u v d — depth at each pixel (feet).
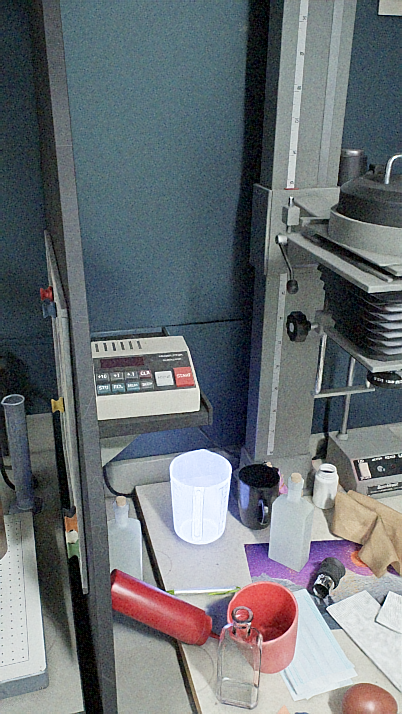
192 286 4.080
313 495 4.274
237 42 3.544
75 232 2.064
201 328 4.196
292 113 3.344
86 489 2.161
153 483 4.563
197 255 4.001
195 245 3.971
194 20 3.439
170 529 4.029
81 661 5.184
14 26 3.227
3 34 3.229
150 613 3.069
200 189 3.832
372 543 3.698
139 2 3.333
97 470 2.134
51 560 3.274
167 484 4.469
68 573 3.194
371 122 3.947
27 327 3.898
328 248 2.632
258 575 3.669
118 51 3.402
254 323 3.974
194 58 3.519
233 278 4.134
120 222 3.785
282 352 3.944
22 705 2.524
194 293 4.103
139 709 3.006
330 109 3.386
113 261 3.872
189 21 3.435
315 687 2.957
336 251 2.589
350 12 3.212
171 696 3.071
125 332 4.062
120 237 3.822
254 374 4.068
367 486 4.273
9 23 3.216
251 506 3.920
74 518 2.652
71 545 2.698
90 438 2.120
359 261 2.430
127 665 3.228
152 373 2.745
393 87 3.892
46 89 2.208
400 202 2.291
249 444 4.308
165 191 3.780
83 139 3.538
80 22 3.299
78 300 2.081
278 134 3.371
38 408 4.144
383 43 3.764
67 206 2.052
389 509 3.940
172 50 3.472
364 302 2.507
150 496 4.340
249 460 4.270
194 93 3.595
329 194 3.559
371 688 2.790
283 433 4.209
